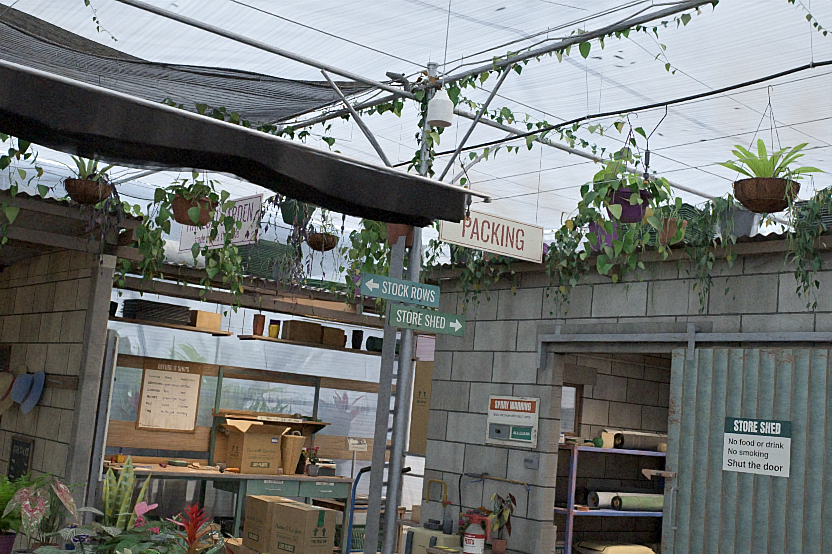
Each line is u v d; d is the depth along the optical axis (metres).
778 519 4.749
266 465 9.241
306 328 10.038
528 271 6.265
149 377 9.367
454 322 5.564
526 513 6.074
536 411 6.120
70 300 6.330
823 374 4.688
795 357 4.811
